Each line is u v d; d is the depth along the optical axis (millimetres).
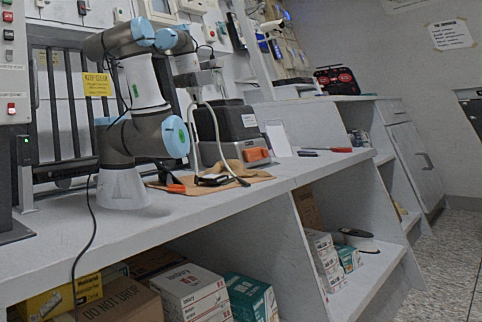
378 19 2139
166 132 527
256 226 807
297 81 1666
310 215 1223
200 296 608
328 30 2390
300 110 1420
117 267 789
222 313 620
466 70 1786
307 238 883
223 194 629
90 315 527
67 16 1100
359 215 1182
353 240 1069
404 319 897
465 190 1756
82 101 1153
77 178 951
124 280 636
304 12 2545
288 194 747
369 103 1670
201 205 561
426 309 934
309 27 2505
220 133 926
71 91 862
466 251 1272
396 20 2060
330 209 1262
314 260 858
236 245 849
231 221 867
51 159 1001
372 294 823
